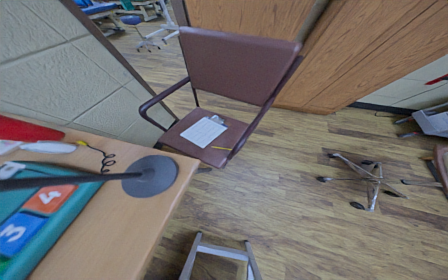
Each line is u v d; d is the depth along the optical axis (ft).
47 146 0.651
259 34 2.459
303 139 3.479
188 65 1.441
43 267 0.459
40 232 0.446
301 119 3.920
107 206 0.573
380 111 4.082
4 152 0.719
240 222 2.382
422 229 2.295
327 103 3.370
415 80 2.910
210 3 2.197
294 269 2.012
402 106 3.705
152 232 0.516
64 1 1.052
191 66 1.435
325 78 2.657
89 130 1.610
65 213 0.491
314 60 2.348
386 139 3.453
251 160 3.125
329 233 2.274
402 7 1.494
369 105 3.965
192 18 2.508
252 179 2.852
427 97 3.243
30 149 0.635
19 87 1.017
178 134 1.897
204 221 2.397
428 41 1.724
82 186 0.537
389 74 2.266
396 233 2.265
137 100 2.124
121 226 0.529
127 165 0.689
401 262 2.047
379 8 1.544
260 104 1.510
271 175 2.901
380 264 2.036
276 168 2.998
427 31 1.634
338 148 3.302
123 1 7.317
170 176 0.597
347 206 2.521
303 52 2.393
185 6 2.412
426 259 2.065
